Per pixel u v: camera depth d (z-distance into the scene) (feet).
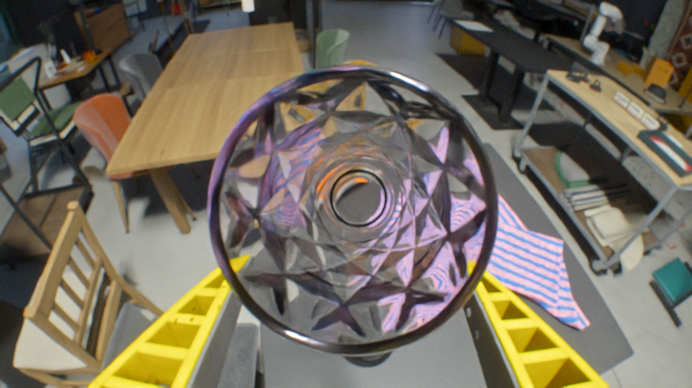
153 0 19.320
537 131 9.218
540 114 10.088
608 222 5.405
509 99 8.669
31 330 2.856
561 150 7.333
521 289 1.545
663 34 8.972
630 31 12.287
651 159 3.870
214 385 0.236
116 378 0.186
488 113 9.680
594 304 1.523
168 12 20.359
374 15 18.405
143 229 5.992
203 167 7.407
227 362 2.578
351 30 15.620
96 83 11.596
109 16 12.765
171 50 13.348
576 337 1.393
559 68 6.842
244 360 2.609
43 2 7.630
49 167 7.411
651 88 7.000
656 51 9.589
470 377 1.290
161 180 4.915
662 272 5.290
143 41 15.665
